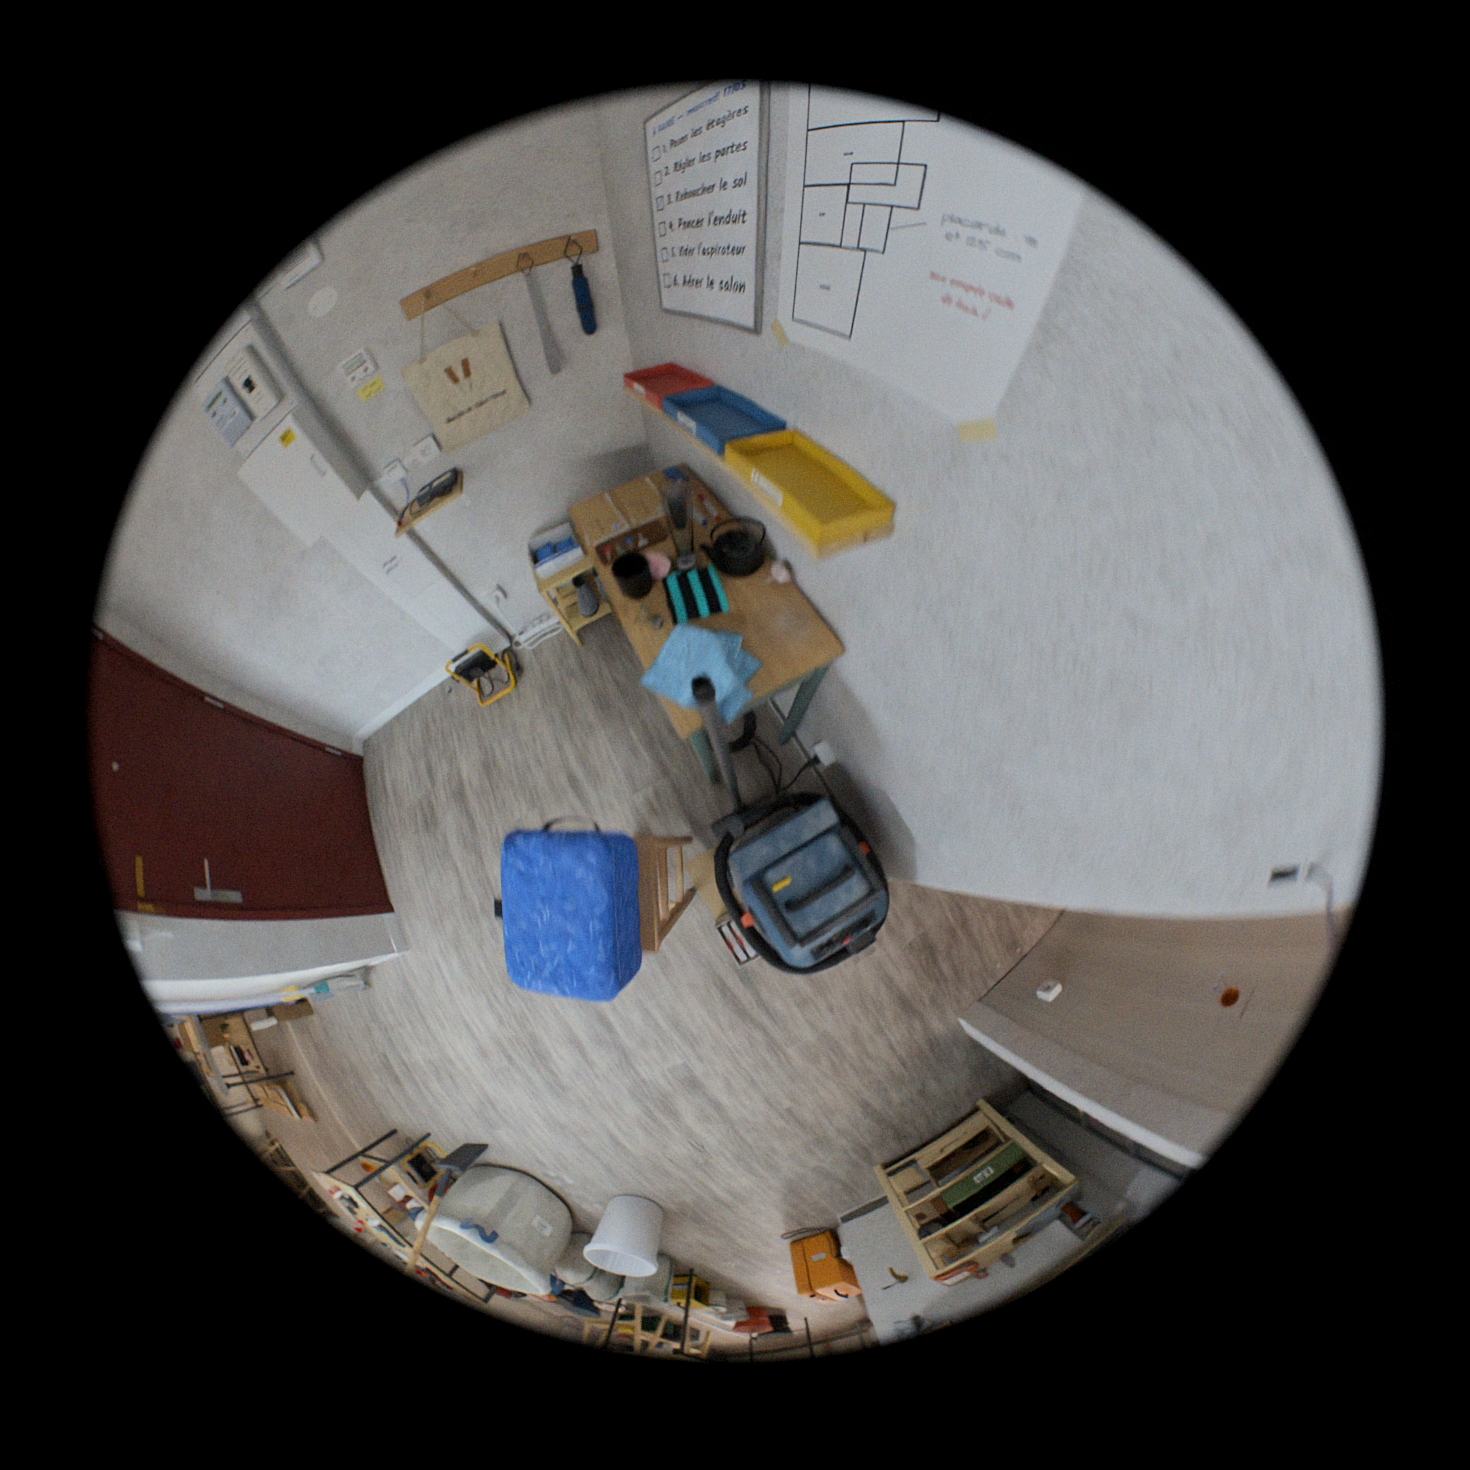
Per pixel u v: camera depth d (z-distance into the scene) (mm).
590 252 390
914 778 757
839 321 270
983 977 1145
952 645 476
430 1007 1044
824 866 824
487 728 1532
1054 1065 516
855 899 795
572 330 626
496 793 1431
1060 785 373
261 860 557
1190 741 173
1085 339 87
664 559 768
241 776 574
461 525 1035
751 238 214
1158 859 227
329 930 752
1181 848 192
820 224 148
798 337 339
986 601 379
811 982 1189
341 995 948
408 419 571
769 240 209
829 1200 700
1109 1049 402
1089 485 181
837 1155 841
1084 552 224
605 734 1525
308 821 906
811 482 477
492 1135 784
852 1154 837
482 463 883
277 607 637
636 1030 1110
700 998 1169
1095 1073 367
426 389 509
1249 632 86
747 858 863
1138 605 192
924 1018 1102
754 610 787
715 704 605
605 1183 738
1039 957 1067
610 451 1137
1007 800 493
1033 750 404
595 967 451
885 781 902
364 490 625
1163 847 219
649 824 1403
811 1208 679
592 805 1424
